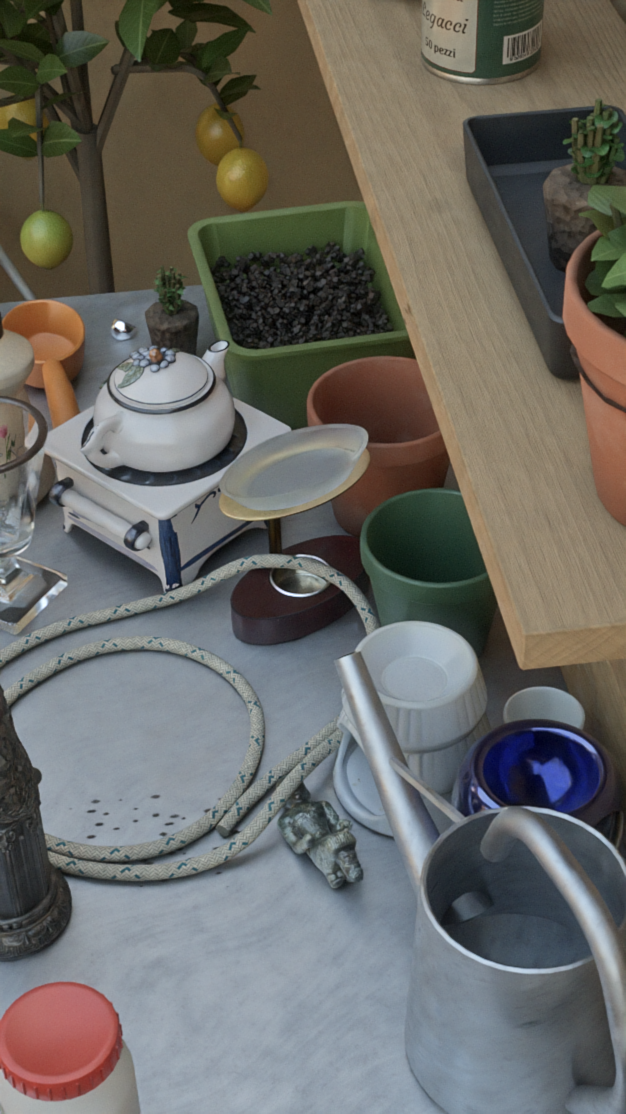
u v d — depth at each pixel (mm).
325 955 1006
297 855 1062
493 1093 895
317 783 1106
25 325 1469
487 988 850
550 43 1075
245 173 1810
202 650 1187
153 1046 962
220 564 1268
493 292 861
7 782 923
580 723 1070
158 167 2285
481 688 1040
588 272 703
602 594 692
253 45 2198
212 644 1204
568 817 908
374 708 987
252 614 1189
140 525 1210
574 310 669
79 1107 810
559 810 999
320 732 1127
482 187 895
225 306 1452
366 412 1304
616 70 1045
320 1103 933
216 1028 970
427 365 824
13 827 956
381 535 1177
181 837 1062
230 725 1146
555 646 682
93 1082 803
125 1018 976
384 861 1057
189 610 1231
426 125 997
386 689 1044
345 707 1047
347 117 1007
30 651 1203
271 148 2290
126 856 1055
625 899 885
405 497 1179
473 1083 896
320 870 1053
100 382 1445
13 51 1698
